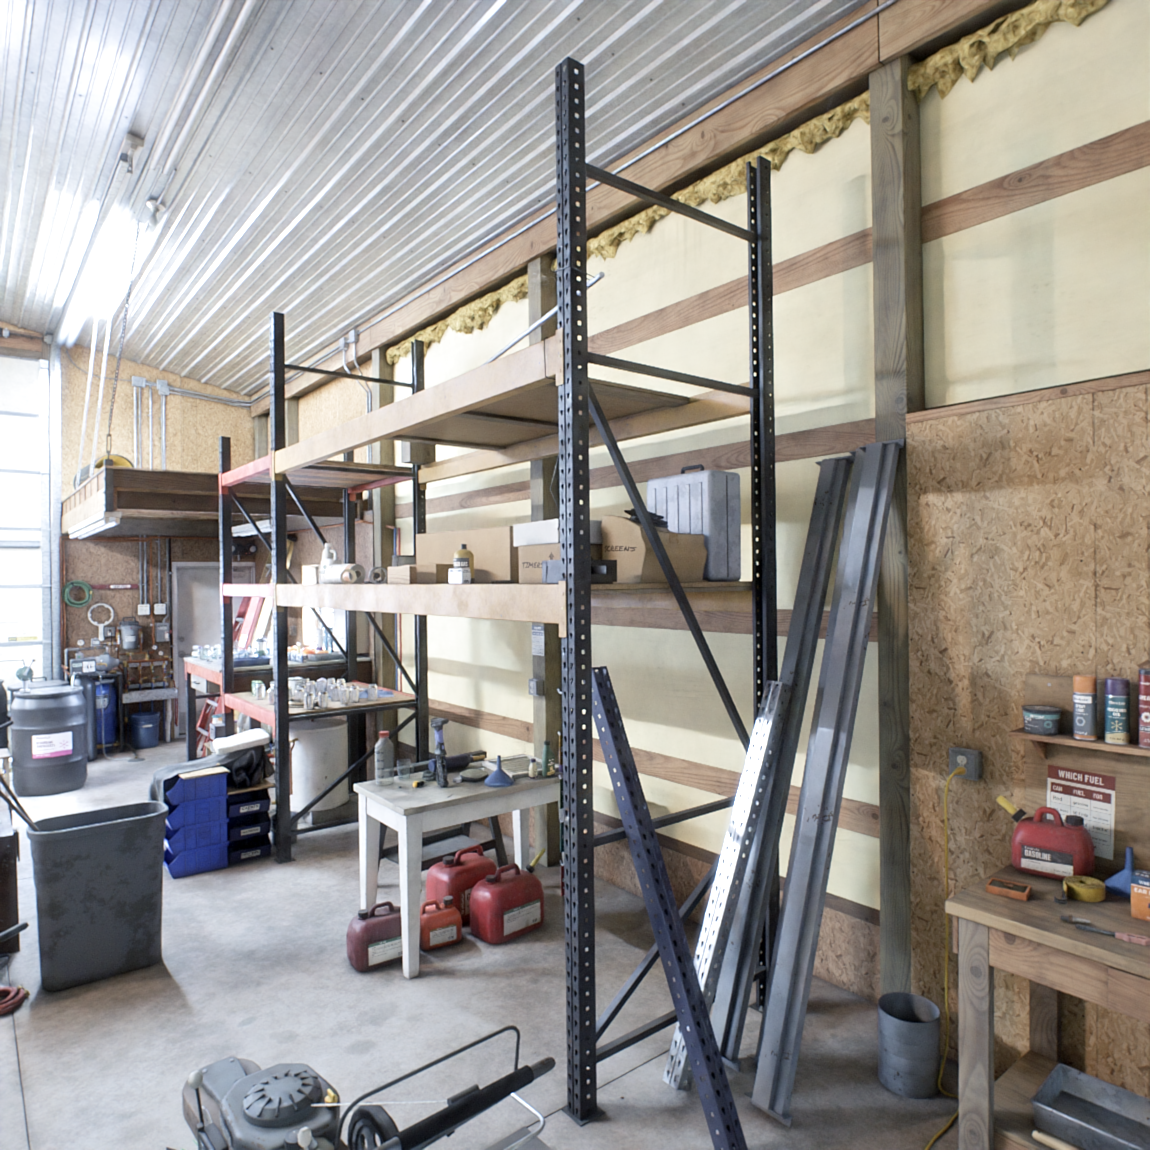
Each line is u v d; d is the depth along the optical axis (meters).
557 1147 2.508
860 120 3.348
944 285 3.074
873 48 3.099
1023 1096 2.394
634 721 4.520
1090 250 2.671
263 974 3.641
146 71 4.067
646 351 4.409
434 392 3.371
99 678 8.697
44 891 3.466
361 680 6.948
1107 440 2.508
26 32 3.854
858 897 3.399
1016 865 2.519
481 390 3.070
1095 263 2.660
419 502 5.733
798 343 3.613
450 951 3.856
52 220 5.817
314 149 4.564
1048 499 2.649
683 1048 2.867
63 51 3.980
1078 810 2.557
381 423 3.794
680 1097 2.745
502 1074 2.887
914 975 3.039
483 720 5.813
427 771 4.101
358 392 7.529
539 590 2.778
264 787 5.172
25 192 5.454
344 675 6.752
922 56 3.124
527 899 4.028
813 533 3.338
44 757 6.698
